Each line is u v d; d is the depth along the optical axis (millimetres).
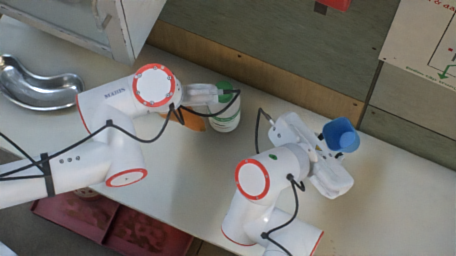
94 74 2234
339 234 2098
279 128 1873
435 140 2037
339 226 2104
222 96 2016
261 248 2089
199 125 1940
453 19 1533
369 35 1728
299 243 1749
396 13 1602
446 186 2132
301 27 1823
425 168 2147
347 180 1857
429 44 1649
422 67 1742
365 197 2126
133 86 1698
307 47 1894
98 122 1698
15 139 2181
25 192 1640
